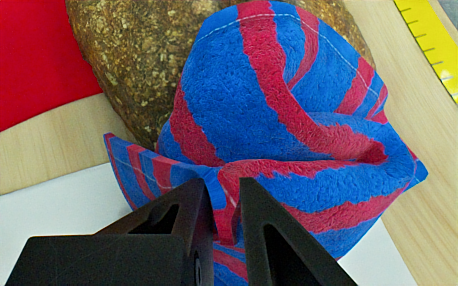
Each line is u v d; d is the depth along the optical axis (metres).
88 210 0.234
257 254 0.090
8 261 0.231
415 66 0.245
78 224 0.233
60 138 0.247
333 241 0.143
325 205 0.128
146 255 0.069
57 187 0.239
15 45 0.265
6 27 0.269
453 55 0.245
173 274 0.065
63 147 0.246
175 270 0.066
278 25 0.150
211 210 0.119
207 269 0.095
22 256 0.073
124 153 0.174
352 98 0.174
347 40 0.184
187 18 0.171
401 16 0.254
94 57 0.204
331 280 0.085
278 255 0.100
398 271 0.219
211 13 0.166
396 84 0.243
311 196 0.126
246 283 0.180
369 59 0.195
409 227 0.224
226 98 0.142
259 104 0.135
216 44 0.152
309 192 0.126
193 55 0.159
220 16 0.159
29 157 0.245
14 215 0.236
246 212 0.101
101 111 0.250
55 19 0.268
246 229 0.096
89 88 0.253
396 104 0.240
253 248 0.092
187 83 0.154
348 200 0.131
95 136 0.246
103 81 0.205
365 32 0.253
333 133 0.139
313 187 0.126
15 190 0.241
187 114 0.151
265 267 0.088
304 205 0.126
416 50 0.248
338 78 0.170
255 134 0.139
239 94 0.139
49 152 0.245
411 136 0.235
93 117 0.249
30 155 0.246
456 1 1.042
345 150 0.146
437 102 0.239
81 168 0.242
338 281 0.084
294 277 0.095
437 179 0.229
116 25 0.189
